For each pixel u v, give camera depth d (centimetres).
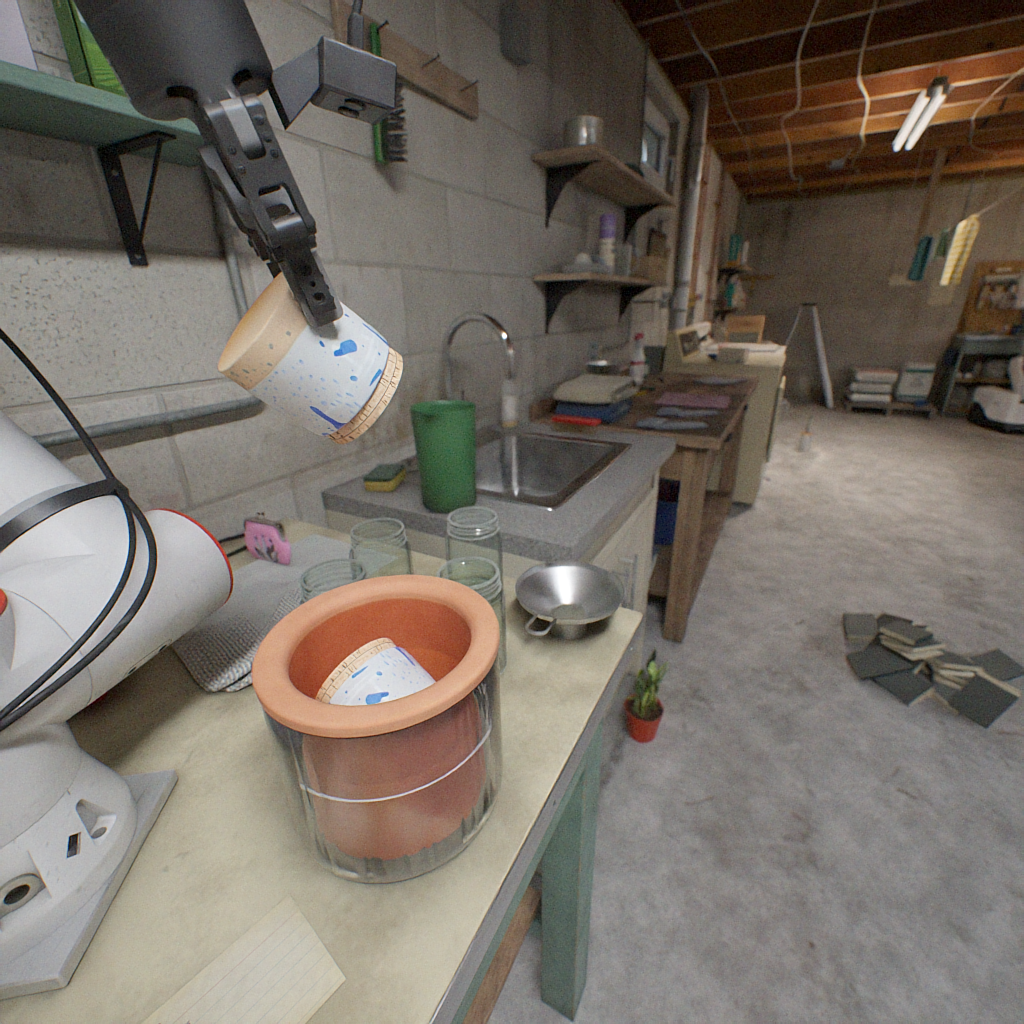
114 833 36.9
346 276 105.7
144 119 56.8
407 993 30.9
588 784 71.5
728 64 270.5
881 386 564.5
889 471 389.6
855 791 137.8
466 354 148.6
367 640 45.7
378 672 39.7
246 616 68.7
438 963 32.2
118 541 40.3
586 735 50.8
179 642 62.6
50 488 40.3
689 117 320.4
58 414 67.8
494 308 157.9
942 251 353.9
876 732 156.4
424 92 115.6
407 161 104.7
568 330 210.4
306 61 27.1
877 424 533.9
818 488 357.5
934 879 116.7
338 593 43.6
